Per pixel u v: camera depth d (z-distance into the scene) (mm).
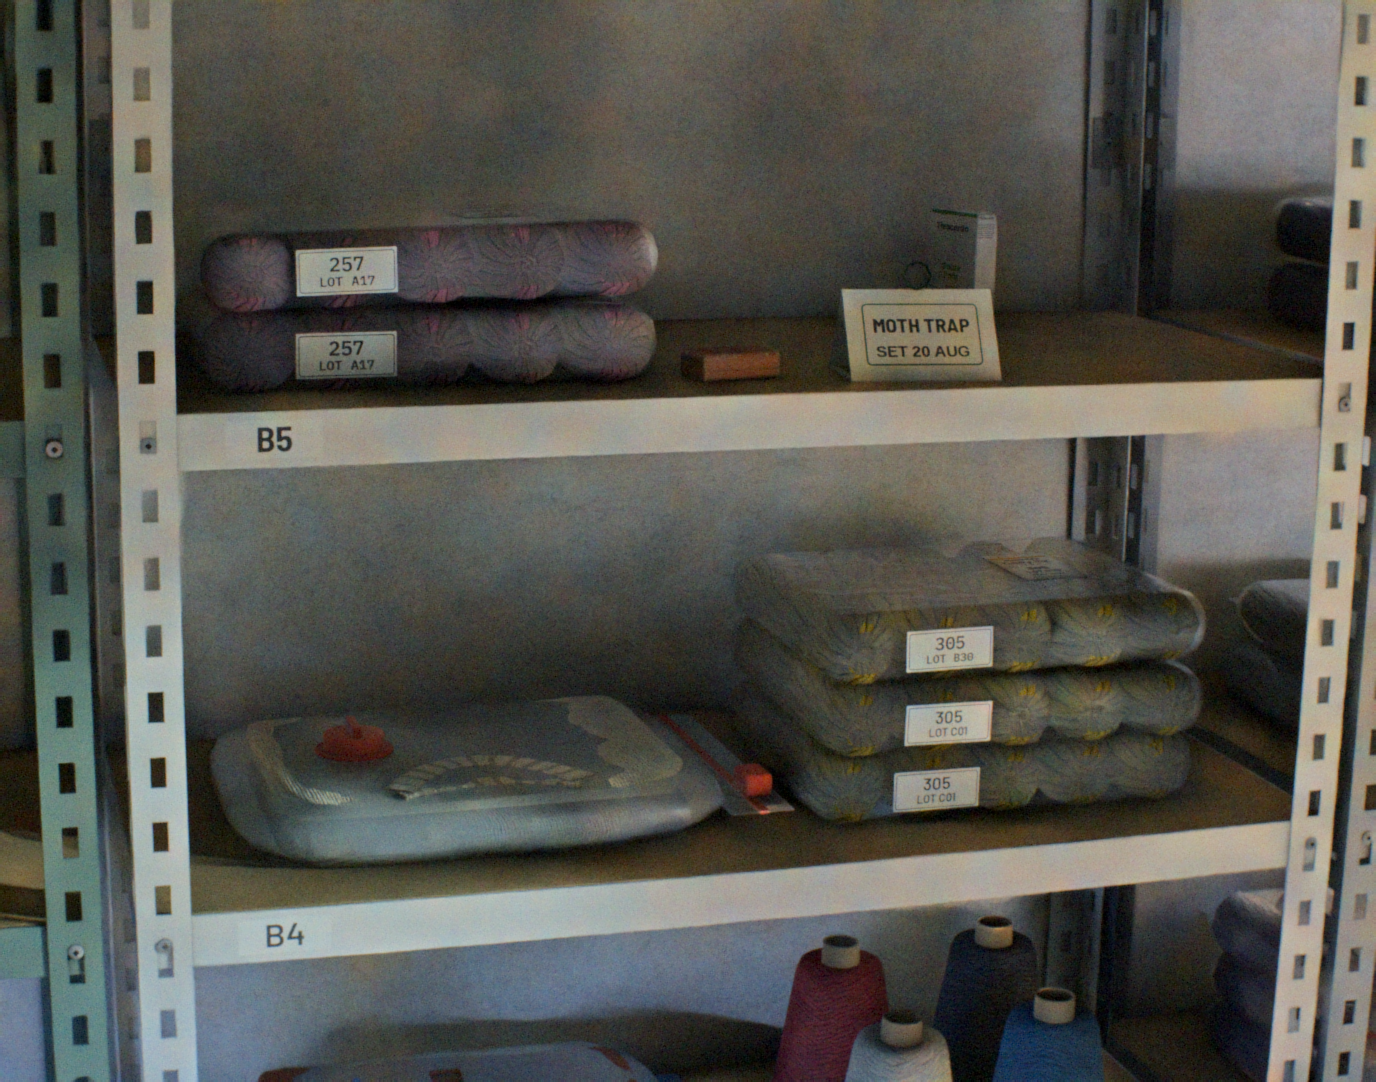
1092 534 2392
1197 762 2149
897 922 2425
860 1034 2078
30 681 2156
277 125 2125
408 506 2219
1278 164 2374
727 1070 2382
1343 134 1880
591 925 1849
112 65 1639
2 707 2160
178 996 1775
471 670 2264
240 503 2180
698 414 1793
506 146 2179
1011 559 2155
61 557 1693
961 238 2209
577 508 2260
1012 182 2306
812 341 2095
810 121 2245
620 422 1779
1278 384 1910
